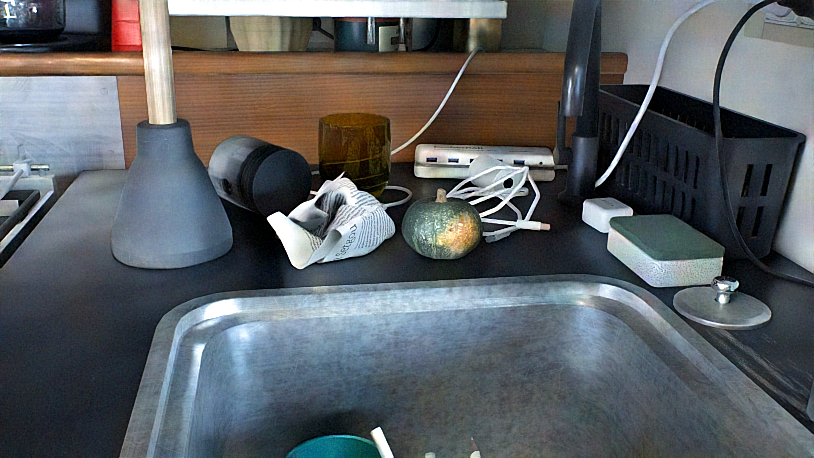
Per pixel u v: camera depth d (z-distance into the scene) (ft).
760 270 2.254
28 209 2.710
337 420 2.086
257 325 1.972
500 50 4.245
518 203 2.819
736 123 2.535
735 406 1.629
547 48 4.335
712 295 2.010
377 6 2.416
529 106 3.370
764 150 2.192
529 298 2.129
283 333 1.994
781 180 2.240
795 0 2.089
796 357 1.758
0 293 1.988
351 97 3.220
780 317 1.956
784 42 2.299
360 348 2.043
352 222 2.127
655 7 3.114
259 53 3.095
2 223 2.556
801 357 1.758
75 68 2.973
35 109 3.011
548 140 3.437
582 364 2.133
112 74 3.013
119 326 1.830
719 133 2.084
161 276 2.116
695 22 2.828
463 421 2.156
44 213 2.758
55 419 1.462
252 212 2.654
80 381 1.593
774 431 1.508
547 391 2.175
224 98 3.131
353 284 2.094
